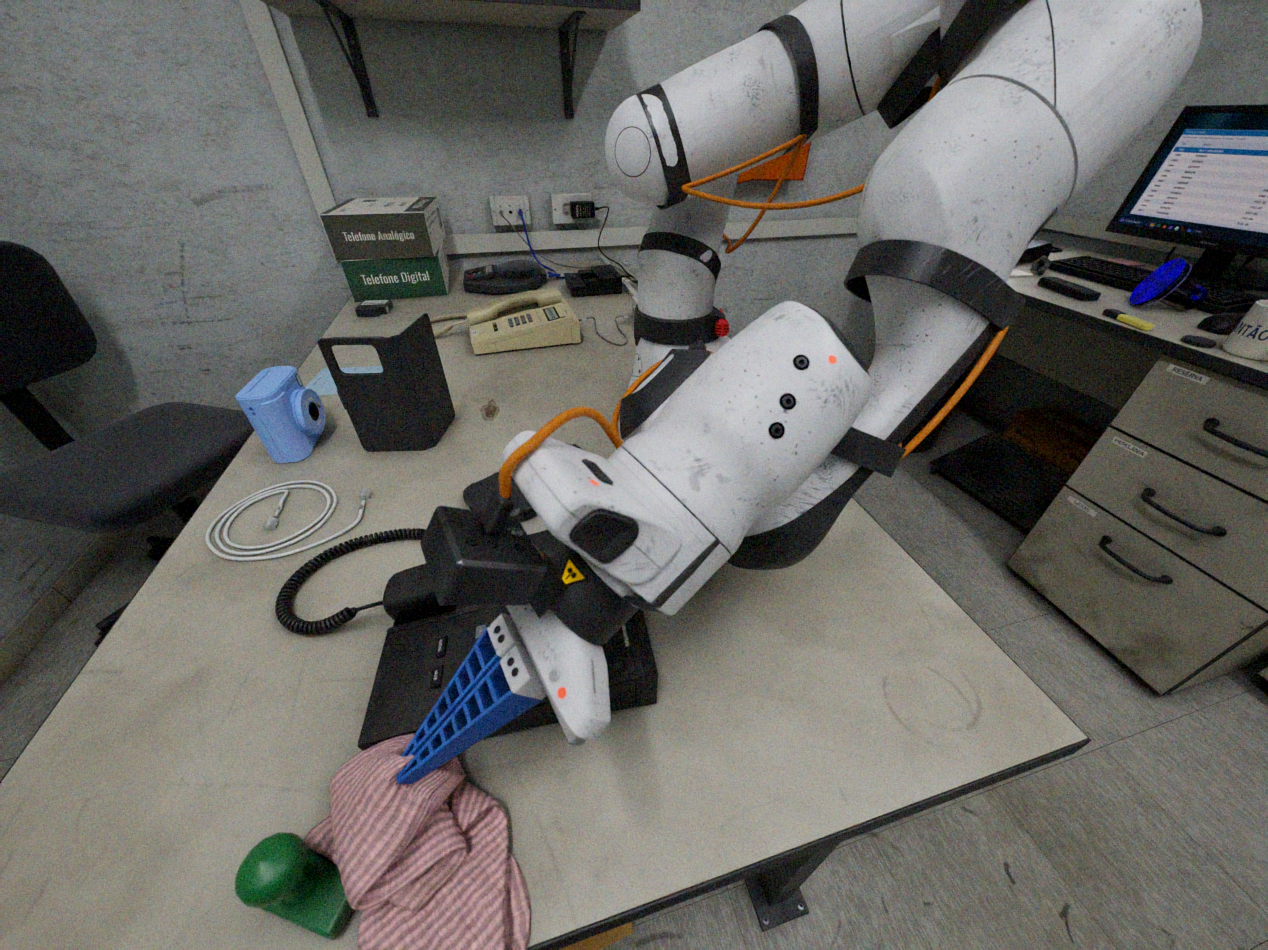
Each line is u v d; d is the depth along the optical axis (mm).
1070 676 1144
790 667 380
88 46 980
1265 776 972
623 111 463
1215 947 770
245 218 1213
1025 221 269
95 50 986
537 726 341
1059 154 254
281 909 250
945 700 359
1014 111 251
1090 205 1642
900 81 407
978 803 930
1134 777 969
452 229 1350
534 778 315
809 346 225
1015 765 324
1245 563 912
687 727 342
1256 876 843
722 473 223
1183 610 1014
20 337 1057
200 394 1430
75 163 1075
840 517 524
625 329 986
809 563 469
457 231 1357
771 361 225
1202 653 995
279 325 1377
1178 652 1033
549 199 1371
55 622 1246
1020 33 264
